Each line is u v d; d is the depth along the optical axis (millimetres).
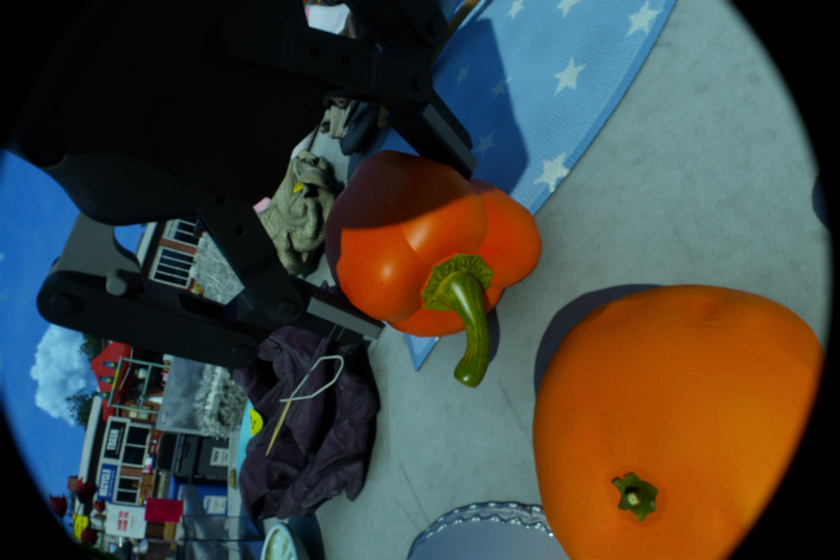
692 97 112
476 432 156
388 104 130
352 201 143
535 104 178
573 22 168
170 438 3440
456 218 123
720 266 95
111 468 2589
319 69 93
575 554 68
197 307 117
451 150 137
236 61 81
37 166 69
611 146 136
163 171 84
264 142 96
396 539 179
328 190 364
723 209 97
